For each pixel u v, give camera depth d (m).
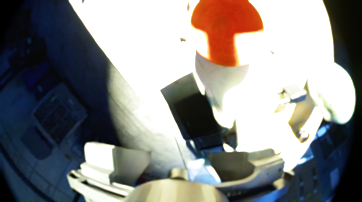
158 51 0.218
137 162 0.100
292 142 0.192
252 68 0.187
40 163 1.397
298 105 0.187
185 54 0.210
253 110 0.249
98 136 3.289
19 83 1.075
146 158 0.120
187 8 0.149
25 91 1.356
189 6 0.143
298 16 0.067
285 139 0.193
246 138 0.181
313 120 0.183
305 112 0.186
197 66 0.221
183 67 0.230
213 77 0.227
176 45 0.202
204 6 0.121
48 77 1.539
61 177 1.867
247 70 0.194
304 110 0.185
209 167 0.532
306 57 0.110
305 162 0.909
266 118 0.251
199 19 0.141
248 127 0.196
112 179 0.061
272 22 0.112
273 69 0.169
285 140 0.195
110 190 0.053
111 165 0.065
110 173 0.060
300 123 0.215
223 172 0.088
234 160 0.074
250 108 0.244
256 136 0.169
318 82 0.086
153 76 0.262
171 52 0.213
